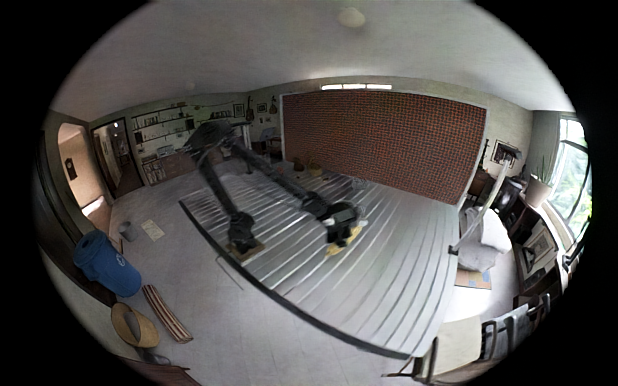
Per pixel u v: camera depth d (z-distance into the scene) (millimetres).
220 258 1481
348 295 475
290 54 1549
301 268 585
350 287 497
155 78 1216
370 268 572
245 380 312
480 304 680
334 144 1355
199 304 937
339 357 589
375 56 1444
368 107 1024
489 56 382
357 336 310
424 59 1144
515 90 632
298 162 1473
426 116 818
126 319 356
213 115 3988
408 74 1967
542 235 635
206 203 1005
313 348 681
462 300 822
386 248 664
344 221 570
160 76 1229
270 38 999
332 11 507
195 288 1087
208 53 1070
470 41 342
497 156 1786
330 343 721
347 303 435
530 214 982
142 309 644
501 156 1724
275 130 4694
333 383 340
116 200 2410
